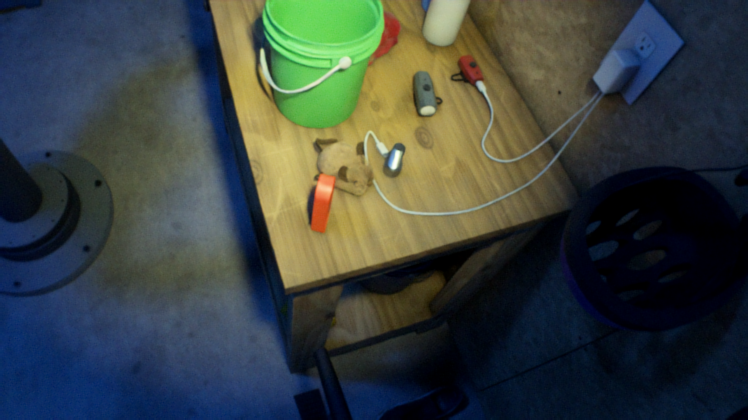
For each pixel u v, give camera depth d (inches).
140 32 78.98
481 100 36.08
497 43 38.78
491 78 37.45
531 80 35.91
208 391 54.05
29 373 51.17
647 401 30.93
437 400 56.39
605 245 32.31
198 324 57.59
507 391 50.34
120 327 55.74
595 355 35.52
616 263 24.03
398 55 37.01
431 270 57.35
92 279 57.89
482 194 31.91
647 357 30.33
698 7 21.75
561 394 40.84
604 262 23.91
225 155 69.70
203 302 59.00
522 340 45.42
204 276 60.62
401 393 57.48
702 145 23.54
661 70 24.75
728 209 21.80
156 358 54.79
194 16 82.61
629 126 28.05
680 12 22.79
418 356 60.02
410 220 30.10
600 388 35.60
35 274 55.06
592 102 30.52
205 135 70.83
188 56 77.83
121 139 68.26
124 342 54.99
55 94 70.27
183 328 57.05
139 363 54.16
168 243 61.91
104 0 81.66
